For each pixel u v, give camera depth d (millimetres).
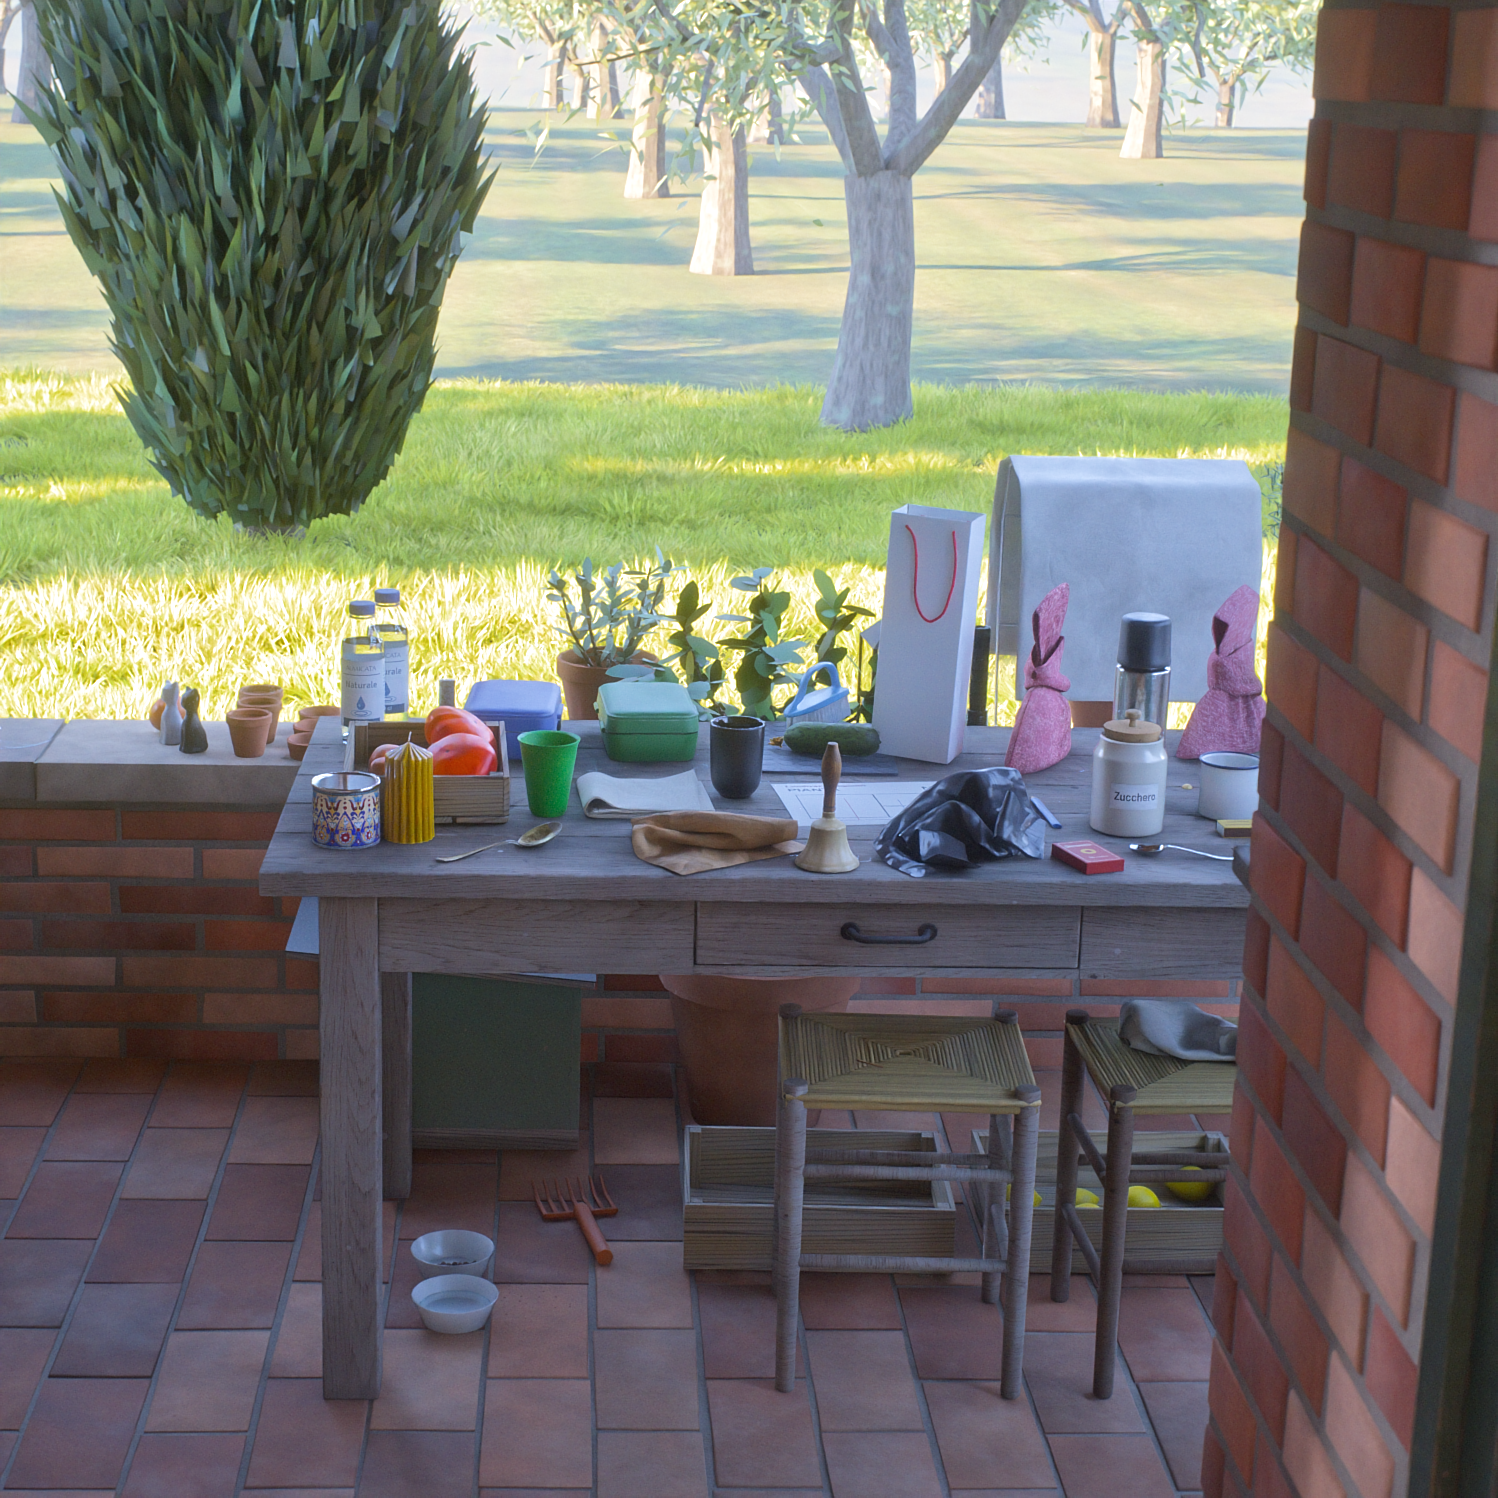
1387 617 1566
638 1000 4771
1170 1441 3536
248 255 8306
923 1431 3553
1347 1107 1635
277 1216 4138
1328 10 1714
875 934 3461
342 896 3374
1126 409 12972
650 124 24274
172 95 8362
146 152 8343
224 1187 4237
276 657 7469
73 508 9786
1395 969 1546
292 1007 4748
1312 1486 1691
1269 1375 1799
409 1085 4177
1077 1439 3536
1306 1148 1717
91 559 8554
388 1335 3769
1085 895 3413
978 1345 3784
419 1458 3446
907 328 12224
